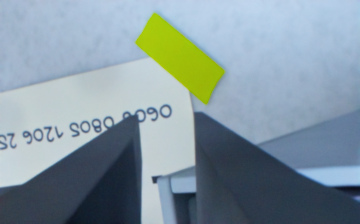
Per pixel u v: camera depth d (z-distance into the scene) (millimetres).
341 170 163
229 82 346
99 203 108
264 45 331
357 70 310
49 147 416
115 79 381
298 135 231
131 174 127
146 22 364
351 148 186
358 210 90
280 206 93
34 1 402
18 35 414
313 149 196
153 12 359
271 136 340
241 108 345
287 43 325
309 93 324
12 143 432
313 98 324
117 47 377
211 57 348
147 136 377
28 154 427
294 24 321
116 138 127
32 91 415
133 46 372
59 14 394
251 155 113
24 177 432
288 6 321
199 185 128
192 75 355
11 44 418
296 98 329
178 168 370
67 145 408
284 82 330
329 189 97
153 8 360
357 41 307
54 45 400
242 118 346
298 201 94
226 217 105
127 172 124
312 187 98
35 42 408
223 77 347
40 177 110
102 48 383
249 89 341
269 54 331
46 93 409
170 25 355
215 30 344
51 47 402
